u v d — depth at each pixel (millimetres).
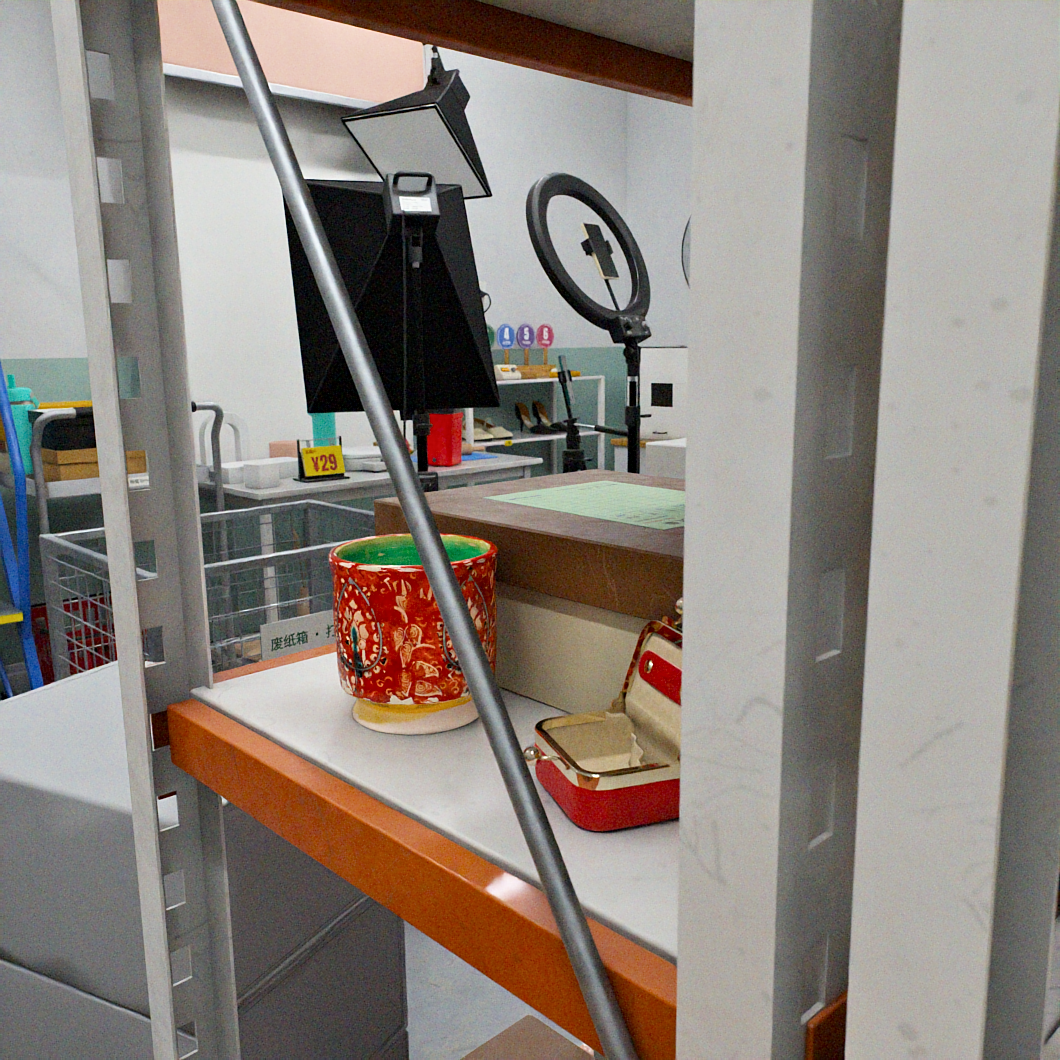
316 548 1787
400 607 472
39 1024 955
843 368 254
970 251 191
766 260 223
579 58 703
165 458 555
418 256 2342
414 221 2325
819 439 232
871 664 219
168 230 517
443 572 336
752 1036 259
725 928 260
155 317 541
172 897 834
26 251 3044
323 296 360
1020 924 242
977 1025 213
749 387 231
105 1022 907
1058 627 226
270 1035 932
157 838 552
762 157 220
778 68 215
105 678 1171
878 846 224
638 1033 308
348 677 495
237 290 3430
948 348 197
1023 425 189
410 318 2468
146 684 565
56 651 1968
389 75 3563
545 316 4554
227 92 3317
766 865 247
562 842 386
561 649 514
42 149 3038
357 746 479
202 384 3388
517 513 559
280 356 3573
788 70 213
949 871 212
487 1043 748
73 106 487
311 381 2515
